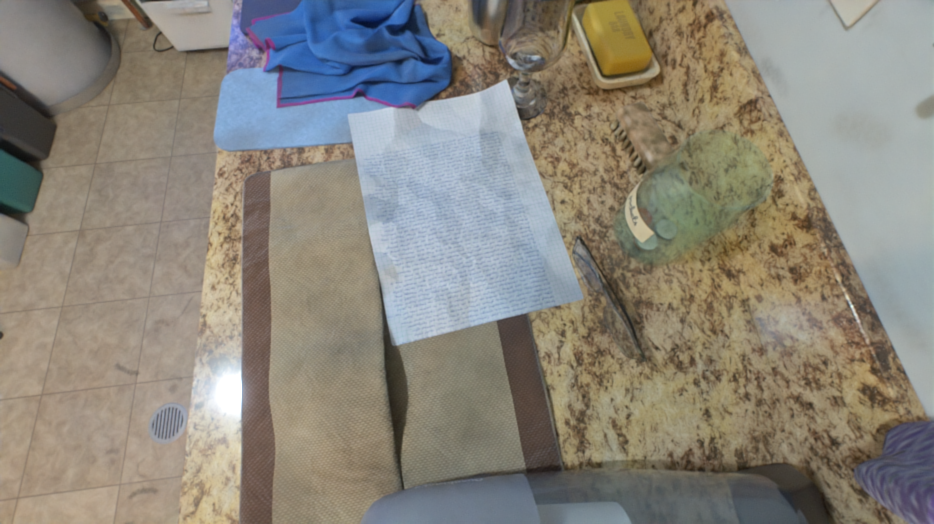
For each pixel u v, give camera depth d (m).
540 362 0.369
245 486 0.327
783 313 0.347
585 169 0.442
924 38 0.244
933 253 0.251
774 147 0.338
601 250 0.409
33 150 1.454
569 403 0.357
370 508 0.268
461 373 0.364
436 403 0.353
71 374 1.238
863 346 0.283
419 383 0.360
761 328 0.374
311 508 0.323
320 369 0.344
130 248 1.385
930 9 0.239
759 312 0.374
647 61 0.461
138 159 1.510
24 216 1.423
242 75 0.478
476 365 0.366
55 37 1.434
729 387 0.363
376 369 0.342
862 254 0.294
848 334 0.292
